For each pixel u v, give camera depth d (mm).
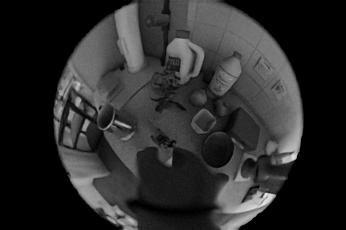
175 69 227
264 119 302
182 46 188
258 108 306
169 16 143
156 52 485
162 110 306
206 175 54
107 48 259
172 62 212
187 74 307
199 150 261
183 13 124
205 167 67
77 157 292
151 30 292
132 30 167
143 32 320
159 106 295
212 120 254
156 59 507
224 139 249
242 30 77
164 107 303
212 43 235
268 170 86
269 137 289
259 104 286
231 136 251
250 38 84
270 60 80
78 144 462
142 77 422
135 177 872
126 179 829
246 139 206
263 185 132
